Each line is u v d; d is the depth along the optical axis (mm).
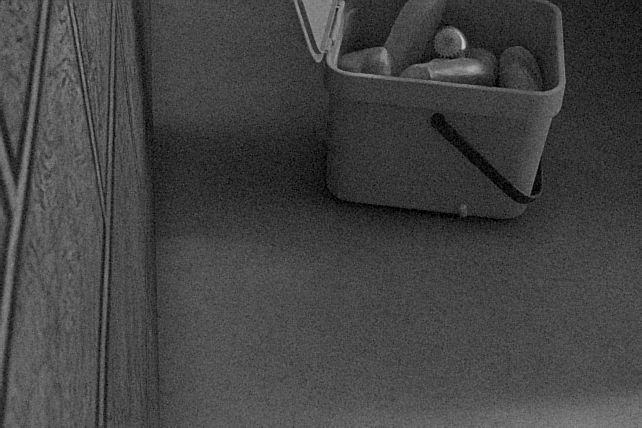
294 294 1081
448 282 1100
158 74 1382
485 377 1003
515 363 1017
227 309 1062
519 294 1089
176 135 1281
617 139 1298
